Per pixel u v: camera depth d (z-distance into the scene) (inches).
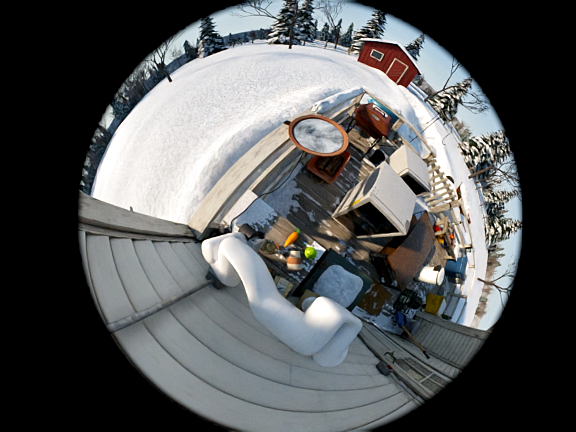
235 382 3.75
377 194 33.12
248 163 27.83
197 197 39.58
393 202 33.52
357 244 64.92
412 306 54.51
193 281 13.42
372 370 11.46
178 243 17.01
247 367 6.61
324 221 64.89
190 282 12.75
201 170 39.57
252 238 16.60
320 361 7.07
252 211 31.57
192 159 48.81
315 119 29.92
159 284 7.41
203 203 25.05
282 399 3.44
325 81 77.87
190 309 8.85
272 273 29.64
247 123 46.09
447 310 53.22
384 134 45.36
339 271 37.65
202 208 24.84
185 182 44.53
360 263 63.42
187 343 4.64
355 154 75.05
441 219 72.90
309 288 37.09
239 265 8.99
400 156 43.48
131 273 4.11
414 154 40.67
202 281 15.43
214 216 25.23
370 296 60.42
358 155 75.24
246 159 27.95
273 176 57.84
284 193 65.00
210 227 27.85
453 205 50.57
